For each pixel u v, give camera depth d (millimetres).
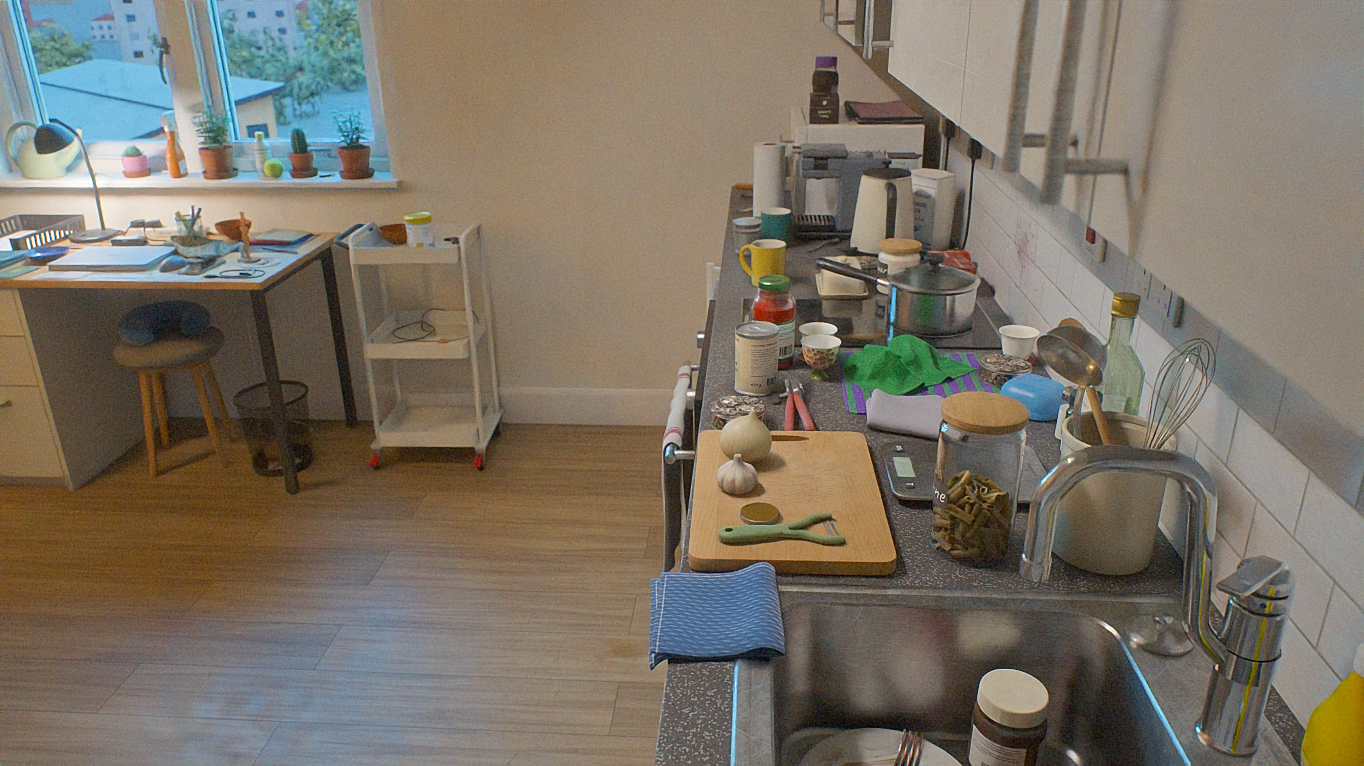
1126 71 542
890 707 1156
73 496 3249
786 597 1131
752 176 3333
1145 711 978
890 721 1162
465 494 3223
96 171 3646
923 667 1136
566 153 3352
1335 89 346
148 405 3292
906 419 1530
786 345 1770
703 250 3443
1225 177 426
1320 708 746
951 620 1115
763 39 3166
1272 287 386
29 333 3069
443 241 3364
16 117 3602
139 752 2163
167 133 3460
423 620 2594
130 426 3572
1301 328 365
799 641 1134
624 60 3223
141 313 3312
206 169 3472
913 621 1119
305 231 3435
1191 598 855
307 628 2569
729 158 3316
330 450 3539
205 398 3336
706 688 993
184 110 3532
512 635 2529
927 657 1132
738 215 2933
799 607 1122
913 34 1292
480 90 3294
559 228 3453
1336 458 889
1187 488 819
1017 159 630
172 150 3463
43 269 3084
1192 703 959
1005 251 2080
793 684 1147
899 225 2368
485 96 3300
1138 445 1201
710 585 1139
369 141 3566
